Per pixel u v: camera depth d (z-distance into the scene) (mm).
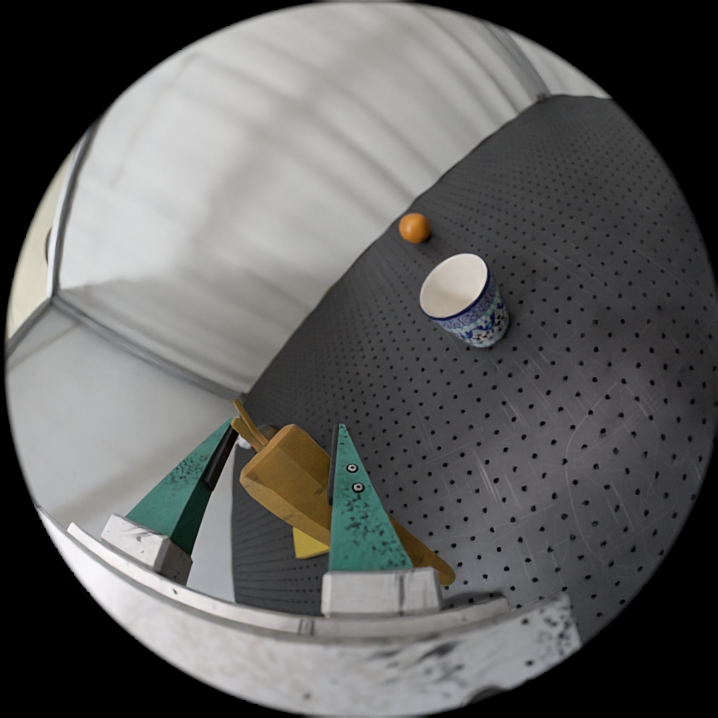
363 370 511
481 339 303
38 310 401
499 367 300
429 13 218
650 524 92
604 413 179
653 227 157
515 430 252
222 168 509
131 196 447
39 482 233
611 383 183
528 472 219
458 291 342
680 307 124
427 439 336
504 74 370
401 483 333
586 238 252
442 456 308
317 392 608
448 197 555
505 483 233
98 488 416
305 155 542
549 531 171
